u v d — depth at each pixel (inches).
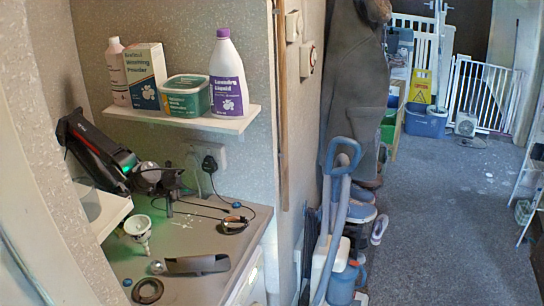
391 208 98.22
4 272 10.89
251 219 45.43
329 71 60.06
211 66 35.07
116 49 38.29
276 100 41.35
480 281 73.13
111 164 36.13
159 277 37.63
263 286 56.84
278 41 37.10
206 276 37.91
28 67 11.55
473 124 124.26
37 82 12.18
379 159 115.63
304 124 55.56
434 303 70.19
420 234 88.80
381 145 116.39
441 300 70.56
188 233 43.63
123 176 36.20
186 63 40.65
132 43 41.63
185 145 45.56
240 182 47.51
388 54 112.51
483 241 83.89
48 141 13.33
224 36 33.34
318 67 59.00
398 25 185.54
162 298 35.18
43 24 38.15
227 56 34.10
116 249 41.06
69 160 47.80
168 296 35.44
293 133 50.36
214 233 43.61
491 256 79.10
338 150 64.10
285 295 62.75
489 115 145.10
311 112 58.83
